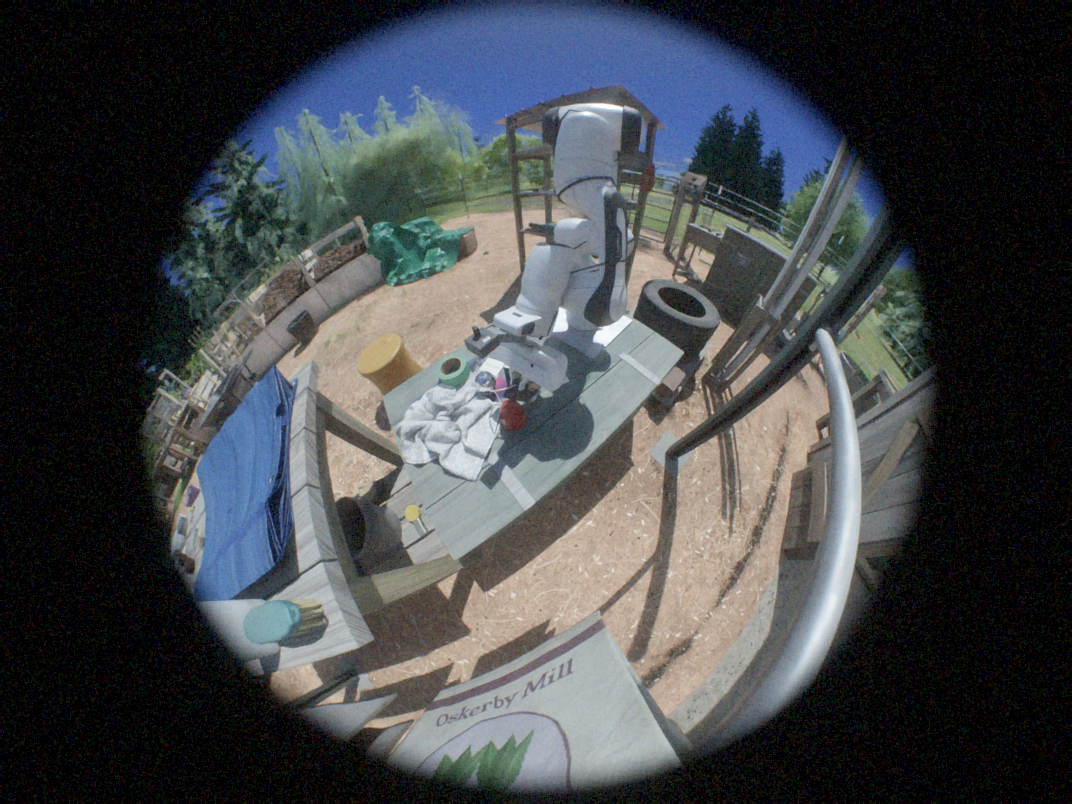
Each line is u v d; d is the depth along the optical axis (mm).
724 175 18876
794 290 503
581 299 359
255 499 150
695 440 842
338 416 500
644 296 1160
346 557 237
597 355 701
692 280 2236
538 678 144
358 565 538
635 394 610
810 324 238
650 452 1056
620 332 758
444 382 639
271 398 264
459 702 111
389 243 2364
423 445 541
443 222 5399
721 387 1186
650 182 941
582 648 184
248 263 3679
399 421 596
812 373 1275
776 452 914
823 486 464
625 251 300
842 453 79
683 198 1944
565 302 397
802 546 412
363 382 1475
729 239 1364
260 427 234
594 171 216
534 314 357
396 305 2165
